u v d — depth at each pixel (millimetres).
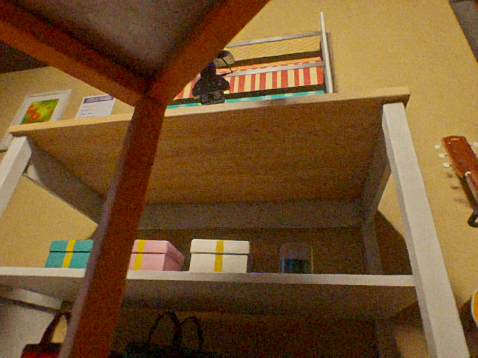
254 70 1422
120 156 380
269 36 1555
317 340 934
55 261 818
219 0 306
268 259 1089
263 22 1772
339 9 1688
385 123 654
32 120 1753
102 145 896
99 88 396
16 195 1503
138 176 357
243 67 1475
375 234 981
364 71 1428
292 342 945
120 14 340
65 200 1017
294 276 561
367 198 951
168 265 786
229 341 984
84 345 267
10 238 1379
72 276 657
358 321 936
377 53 1467
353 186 995
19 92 1947
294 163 905
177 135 830
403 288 528
